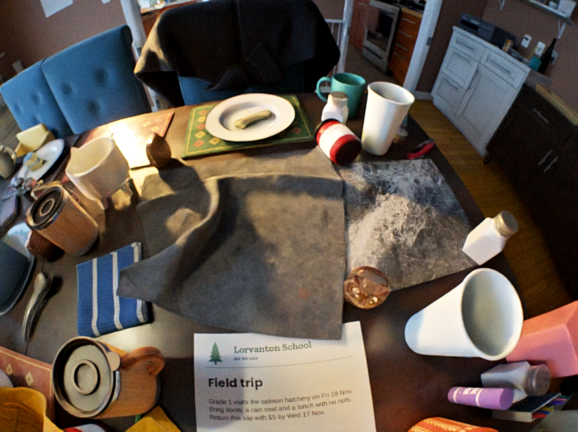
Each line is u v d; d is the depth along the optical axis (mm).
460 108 1675
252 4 515
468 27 1319
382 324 271
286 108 524
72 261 317
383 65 2425
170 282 291
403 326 267
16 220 368
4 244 250
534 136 994
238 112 539
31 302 252
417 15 1567
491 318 177
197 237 311
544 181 975
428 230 350
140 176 432
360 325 272
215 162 444
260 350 257
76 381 134
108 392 132
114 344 247
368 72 2521
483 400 143
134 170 444
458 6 1254
